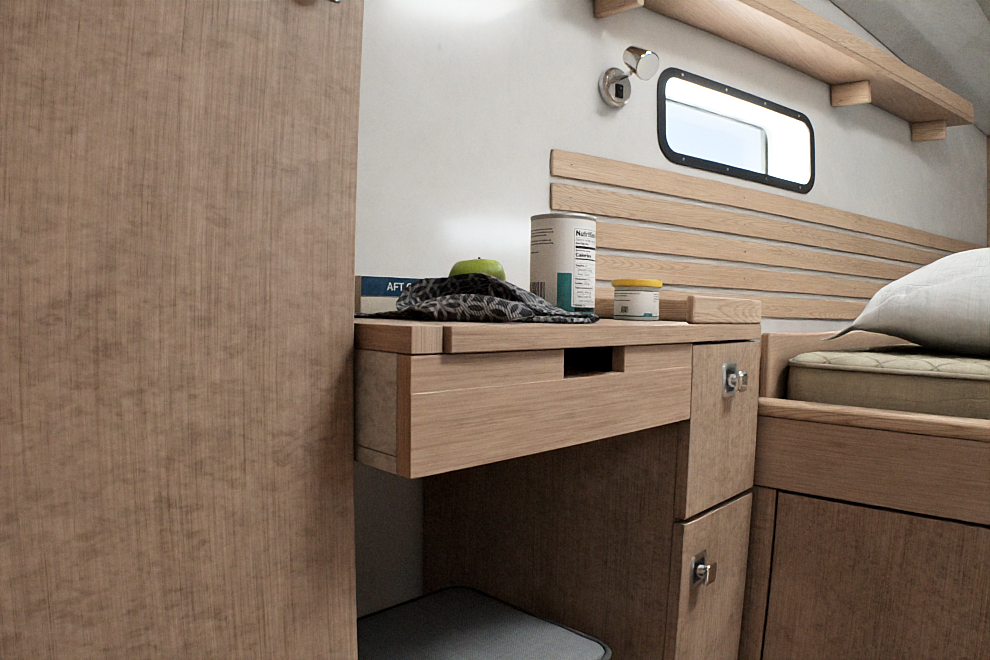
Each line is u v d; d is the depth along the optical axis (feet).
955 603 2.207
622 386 2.009
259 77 1.345
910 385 2.462
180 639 1.267
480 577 3.128
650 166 4.152
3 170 1.007
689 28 4.300
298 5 1.396
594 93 3.900
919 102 5.341
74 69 1.077
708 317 2.397
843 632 2.516
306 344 1.466
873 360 2.611
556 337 1.744
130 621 1.192
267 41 1.350
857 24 5.432
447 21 3.387
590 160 3.874
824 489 2.593
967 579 2.179
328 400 1.513
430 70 3.355
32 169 1.041
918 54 5.769
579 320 1.929
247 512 1.375
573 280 2.353
